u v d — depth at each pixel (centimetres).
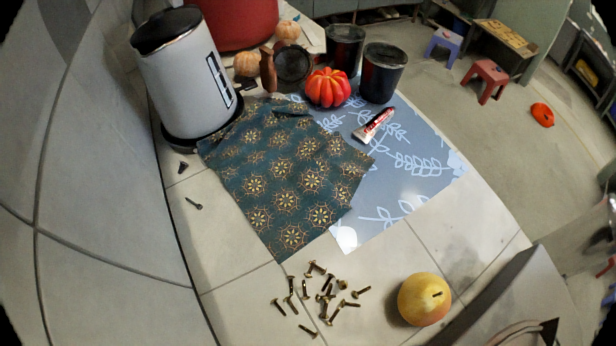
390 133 46.2
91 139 20.5
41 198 10.6
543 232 112.7
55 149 13.7
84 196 16.2
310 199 39.0
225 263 34.1
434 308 23.2
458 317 27.6
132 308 15.9
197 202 39.0
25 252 7.4
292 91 52.4
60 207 12.4
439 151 44.1
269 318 30.3
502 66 198.9
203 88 35.8
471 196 39.4
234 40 55.9
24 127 9.9
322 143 44.3
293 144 43.9
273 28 60.8
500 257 33.4
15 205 7.7
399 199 39.1
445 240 35.5
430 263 33.8
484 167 137.1
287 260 34.5
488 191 39.8
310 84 46.9
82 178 16.8
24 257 7.1
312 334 28.5
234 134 43.7
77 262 12.1
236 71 51.2
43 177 11.3
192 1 46.0
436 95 169.9
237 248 35.3
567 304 21.0
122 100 34.1
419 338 28.3
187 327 23.2
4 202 6.7
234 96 44.5
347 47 46.0
